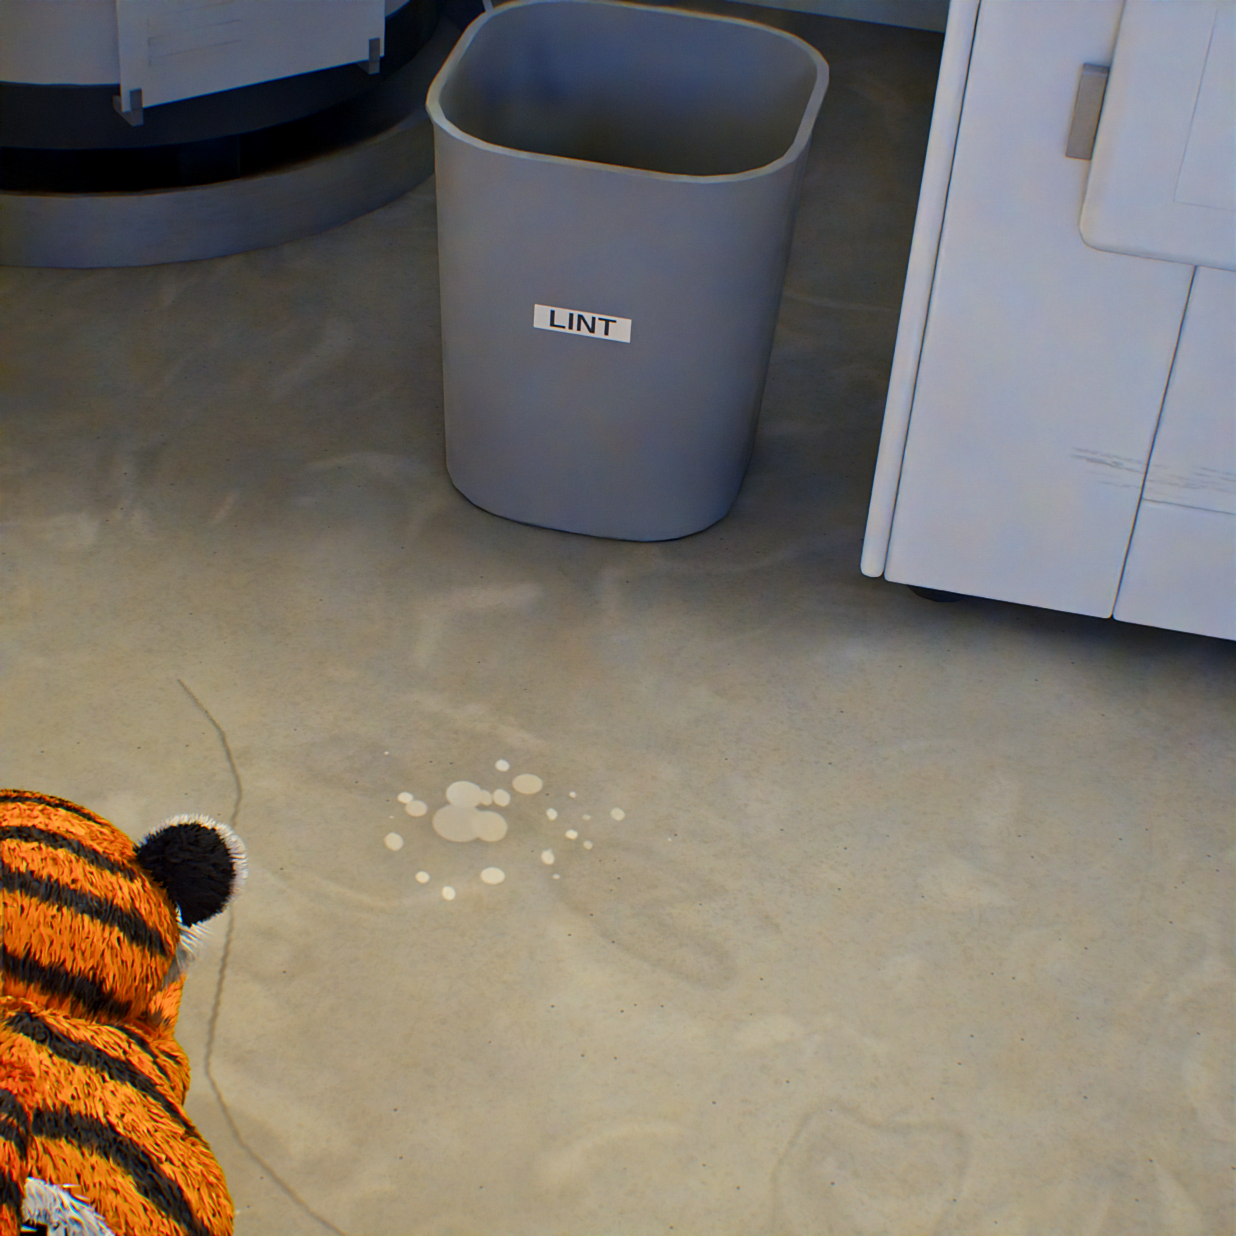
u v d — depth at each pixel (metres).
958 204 1.418
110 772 1.452
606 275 1.515
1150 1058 1.336
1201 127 1.327
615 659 1.555
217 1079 1.287
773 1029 1.335
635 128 1.671
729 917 1.395
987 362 1.473
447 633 1.564
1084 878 1.436
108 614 1.558
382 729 1.494
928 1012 1.351
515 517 1.646
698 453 1.603
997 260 1.433
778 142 1.640
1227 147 1.331
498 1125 1.276
